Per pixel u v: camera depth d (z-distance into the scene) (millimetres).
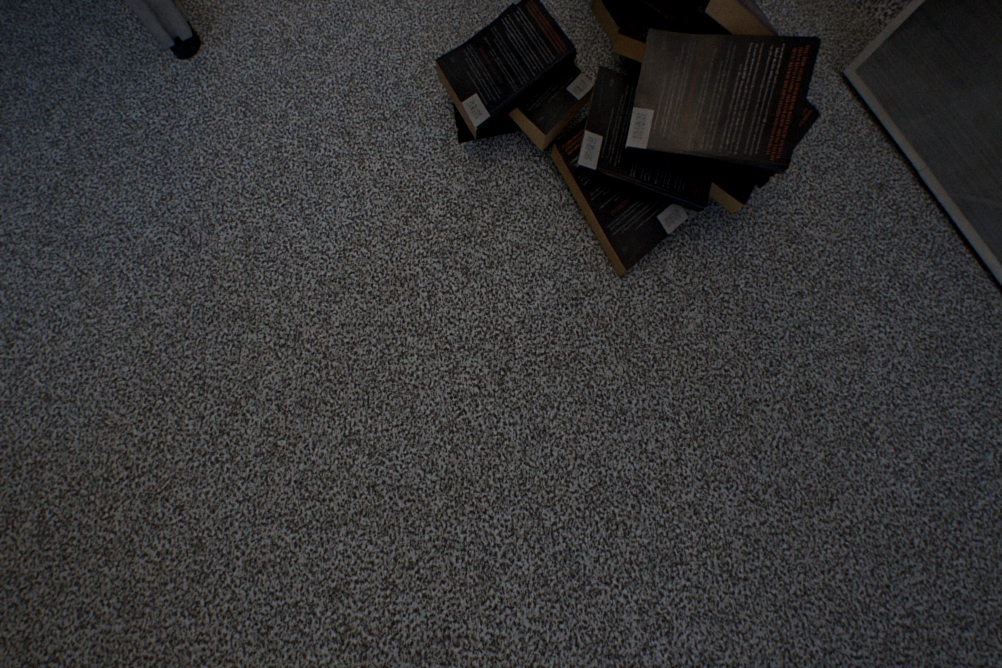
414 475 393
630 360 425
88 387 408
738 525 385
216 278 441
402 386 415
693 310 440
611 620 363
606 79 417
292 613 360
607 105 419
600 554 377
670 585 371
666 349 429
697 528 384
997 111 400
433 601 365
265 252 450
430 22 540
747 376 423
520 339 429
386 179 476
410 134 493
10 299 431
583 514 386
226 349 421
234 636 354
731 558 377
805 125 372
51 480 385
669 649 358
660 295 444
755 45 341
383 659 353
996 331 440
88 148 483
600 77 417
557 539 380
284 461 394
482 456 398
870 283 453
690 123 369
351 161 482
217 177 474
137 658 348
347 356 421
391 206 467
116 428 398
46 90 505
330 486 389
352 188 472
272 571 369
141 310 431
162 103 501
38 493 381
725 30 401
